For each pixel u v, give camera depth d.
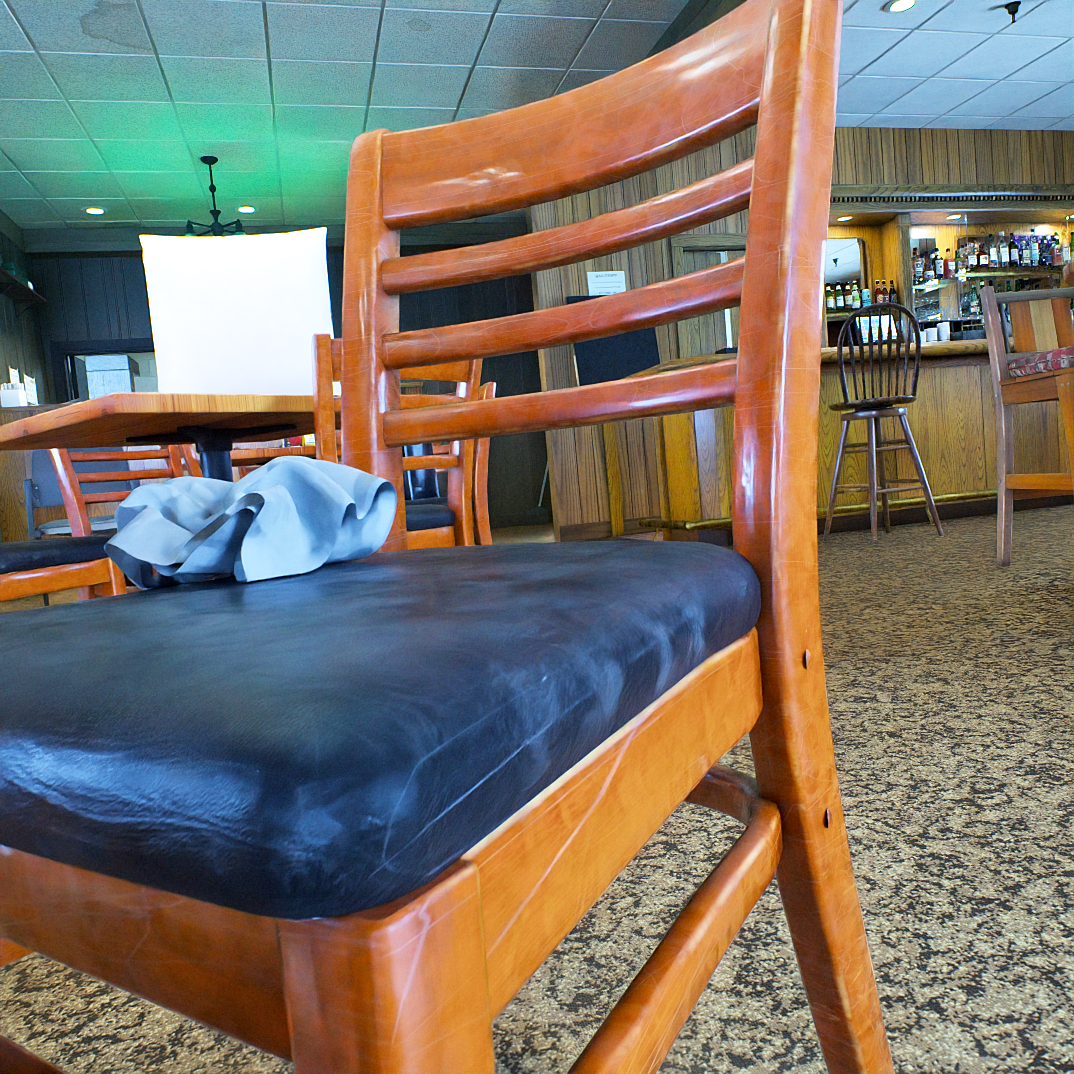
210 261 2.056
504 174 0.740
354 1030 0.211
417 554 0.597
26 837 0.261
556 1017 0.841
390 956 0.206
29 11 4.379
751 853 0.484
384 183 0.770
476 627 0.305
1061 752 1.406
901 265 7.253
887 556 4.013
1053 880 1.011
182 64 5.039
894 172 7.099
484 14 4.794
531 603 0.347
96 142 5.994
